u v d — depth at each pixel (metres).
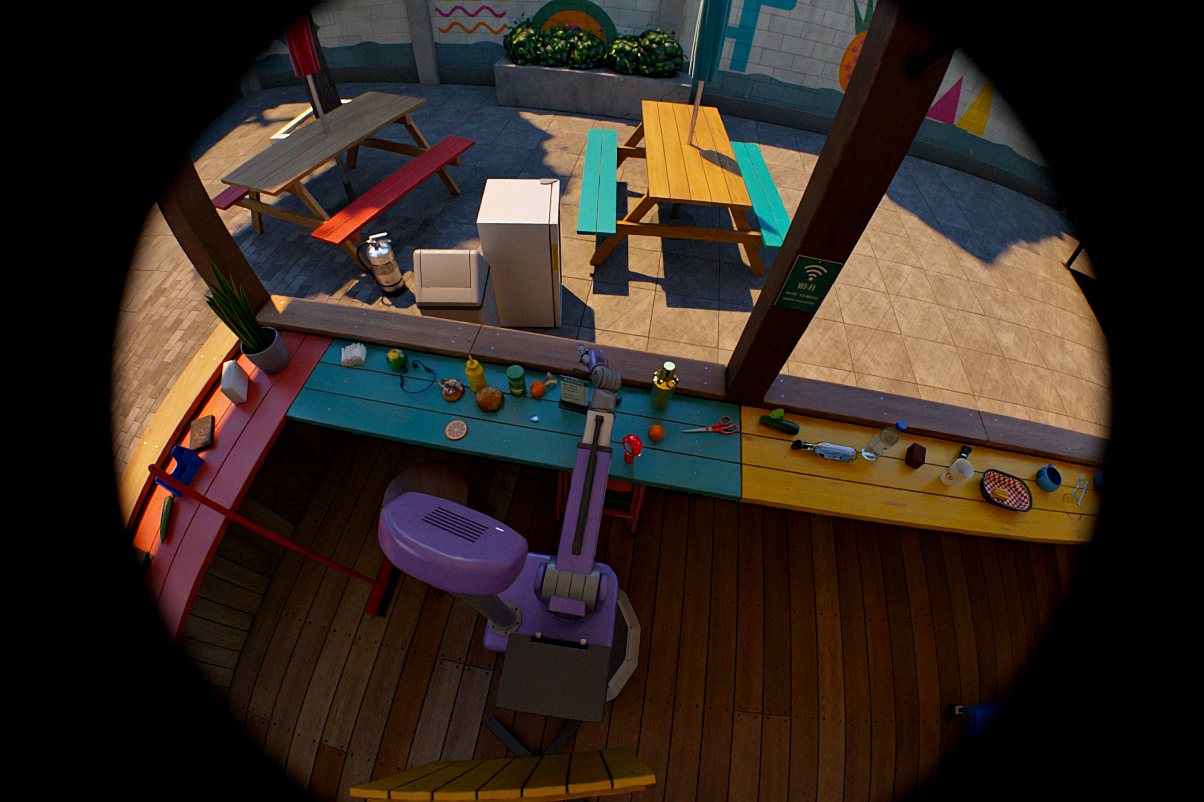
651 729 1.818
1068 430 1.662
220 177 4.160
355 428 1.505
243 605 1.831
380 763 1.646
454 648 1.950
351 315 1.738
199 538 1.232
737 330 3.232
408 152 3.751
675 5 4.482
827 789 1.684
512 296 2.844
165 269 3.288
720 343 3.146
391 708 1.780
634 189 4.238
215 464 1.380
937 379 3.108
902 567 2.293
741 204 2.844
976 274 3.958
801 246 1.084
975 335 3.436
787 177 4.643
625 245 3.716
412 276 3.335
